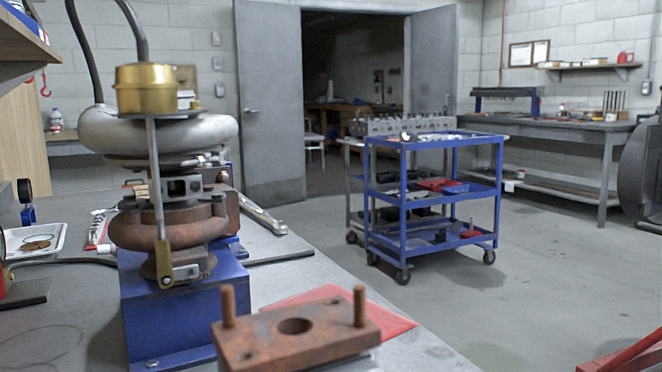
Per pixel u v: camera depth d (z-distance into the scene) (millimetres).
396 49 7644
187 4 4392
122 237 563
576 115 4569
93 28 4098
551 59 5060
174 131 519
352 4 5089
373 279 3062
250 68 4542
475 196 3045
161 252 511
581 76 4768
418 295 2817
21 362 582
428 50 5258
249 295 612
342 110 7974
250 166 4700
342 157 8258
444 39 5025
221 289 346
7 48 880
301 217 4541
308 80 10987
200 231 576
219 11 4524
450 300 2744
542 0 5081
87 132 529
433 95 5276
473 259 3373
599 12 4527
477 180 6094
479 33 5908
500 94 4994
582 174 4877
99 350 606
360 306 345
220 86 4604
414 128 3472
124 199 620
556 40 4981
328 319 362
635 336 2320
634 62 4283
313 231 4097
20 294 749
